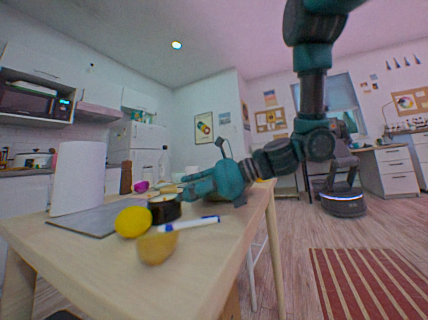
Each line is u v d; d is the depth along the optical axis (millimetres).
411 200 1428
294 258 922
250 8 1566
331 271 762
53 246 193
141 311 99
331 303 586
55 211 321
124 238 214
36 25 1260
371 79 2407
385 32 2058
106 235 221
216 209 331
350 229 1145
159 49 1993
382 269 708
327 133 271
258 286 737
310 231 1224
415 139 1609
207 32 1835
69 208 334
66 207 331
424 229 951
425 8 1648
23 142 1104
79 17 1334
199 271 140
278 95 2989
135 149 1650
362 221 1229
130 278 133
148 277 134
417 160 1582
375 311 520
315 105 270
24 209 810
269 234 627
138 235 213
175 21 1601
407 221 1089
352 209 1303
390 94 2263
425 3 1578
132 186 546
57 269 148
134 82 2323
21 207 800
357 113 2491
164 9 1436
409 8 1646
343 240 1022
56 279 146
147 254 143
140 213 223
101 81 1595
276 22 1794
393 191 1547
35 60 1057
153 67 2368
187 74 2744
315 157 272
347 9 179
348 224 1225
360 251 873
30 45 1212
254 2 1498
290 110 2849
